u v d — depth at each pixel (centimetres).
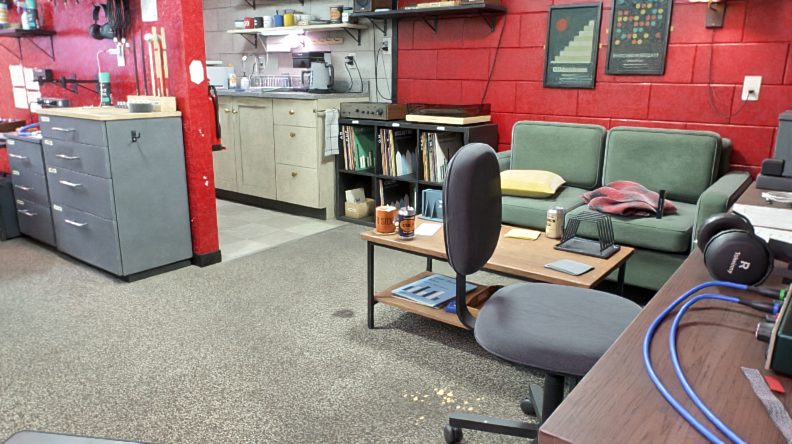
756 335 64.8
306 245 359.5
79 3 342.5
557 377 148.1
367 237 230.3
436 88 400.1
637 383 59.0
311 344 227.9
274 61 493.7
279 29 448.9
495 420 160.8
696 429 51.4
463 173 131.1
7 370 205.7
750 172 295.3
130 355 217.6
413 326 245.2
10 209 361.2
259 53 503.2
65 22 357.5
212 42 539.7
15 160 344.8
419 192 375.1
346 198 419.1
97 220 289.2
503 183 299.1
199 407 184.2
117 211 279.9
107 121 269.0
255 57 482.5
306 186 415.7
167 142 295.2
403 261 330.5
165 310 259.1
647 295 282.7
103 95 328.1
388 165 388.9
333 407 185.0
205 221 314.3
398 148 387.4
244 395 191.4
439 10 356.9
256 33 490.2
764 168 162.6
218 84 497.3
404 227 221.4
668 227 247.9
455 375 205.5
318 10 452.1
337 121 403.6
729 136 297.9
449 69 390.9
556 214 223.8
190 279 298.3
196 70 295.0
